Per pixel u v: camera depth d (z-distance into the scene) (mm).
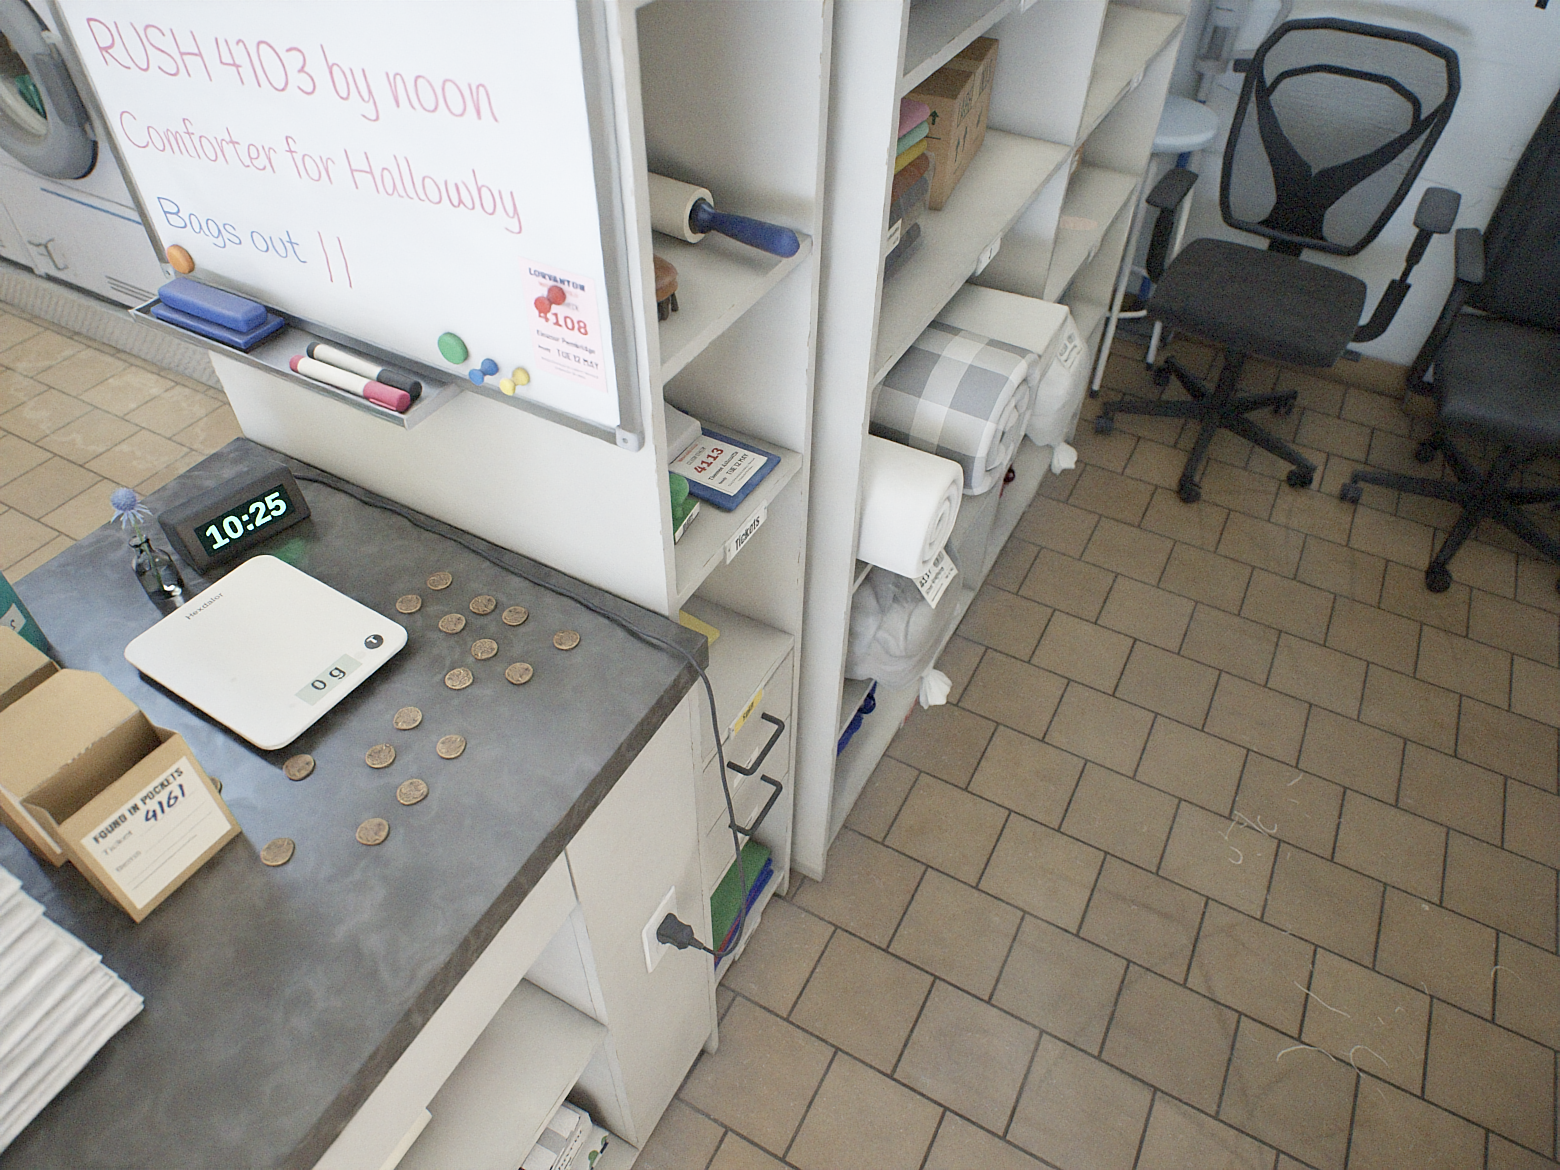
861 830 2117
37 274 3299
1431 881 2066
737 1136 1705
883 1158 1687
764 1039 1816
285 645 996
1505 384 2419
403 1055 826
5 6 2442
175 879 831
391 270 917
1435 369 2557
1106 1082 1779
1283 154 2715
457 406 1012
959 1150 1698
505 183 789
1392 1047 1833
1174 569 2684
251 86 856
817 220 1044
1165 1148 1708
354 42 773
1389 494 2921
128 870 786
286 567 1071
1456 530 2654
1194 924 1989
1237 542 2764
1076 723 2323
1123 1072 1791
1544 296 2552
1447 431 3140
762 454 1227
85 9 895
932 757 2249
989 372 1496
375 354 1002
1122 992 1891
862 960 1922
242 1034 756
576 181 755
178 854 823
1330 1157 1704
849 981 1893
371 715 962
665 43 994
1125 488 2912
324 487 1189
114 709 784
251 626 1012
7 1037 659
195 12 833
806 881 2033
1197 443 2889
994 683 2400
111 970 787
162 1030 757
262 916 820
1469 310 2941
